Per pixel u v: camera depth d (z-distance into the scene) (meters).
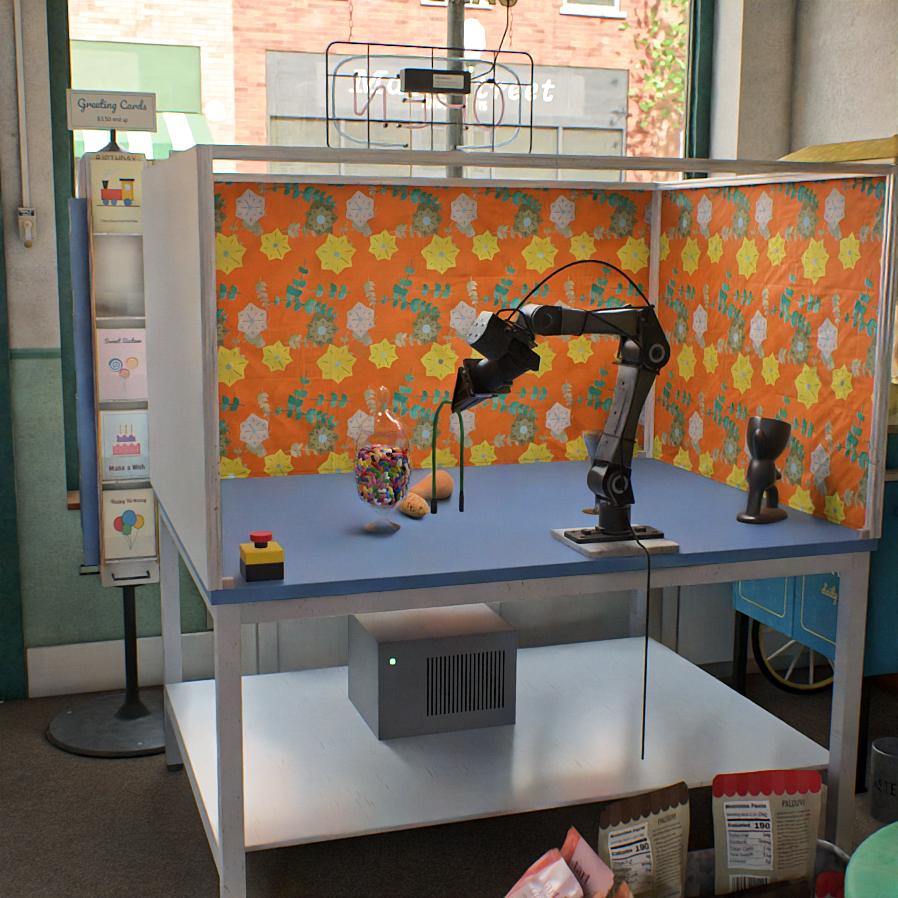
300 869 2.737
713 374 3.222
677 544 2.492
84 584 3.741
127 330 3.262
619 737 2.870
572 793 2.580
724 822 1.692
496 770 2.687
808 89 4.148
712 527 2.708
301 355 3.214
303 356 3.216
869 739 3.473
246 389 3.184
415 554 2.459
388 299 3.263
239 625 2.234
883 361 2.560
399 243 3.249
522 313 2.384
